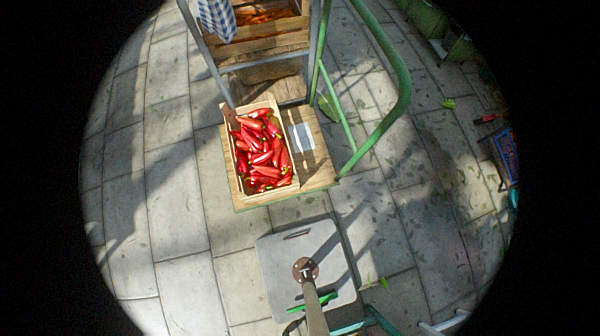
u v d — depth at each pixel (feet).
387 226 3.976
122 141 4.414
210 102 4.707
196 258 3.752
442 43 4.882
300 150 3.678
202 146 4.391
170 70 5.000
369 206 4.082
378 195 4.147
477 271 3.705
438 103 4.822
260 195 3.047
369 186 4.196
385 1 5.999
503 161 3.921
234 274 3.691
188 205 4.031
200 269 3.698
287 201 4.086
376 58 5.172
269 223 3.963
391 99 4.805
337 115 4.635
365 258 3.805
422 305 3.550
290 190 3.340
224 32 2.248
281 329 3.435
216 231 3.903
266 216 3.999
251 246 3.839
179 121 4.561
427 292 3.619
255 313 3.506
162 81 4.898
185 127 4.518
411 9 5.058
